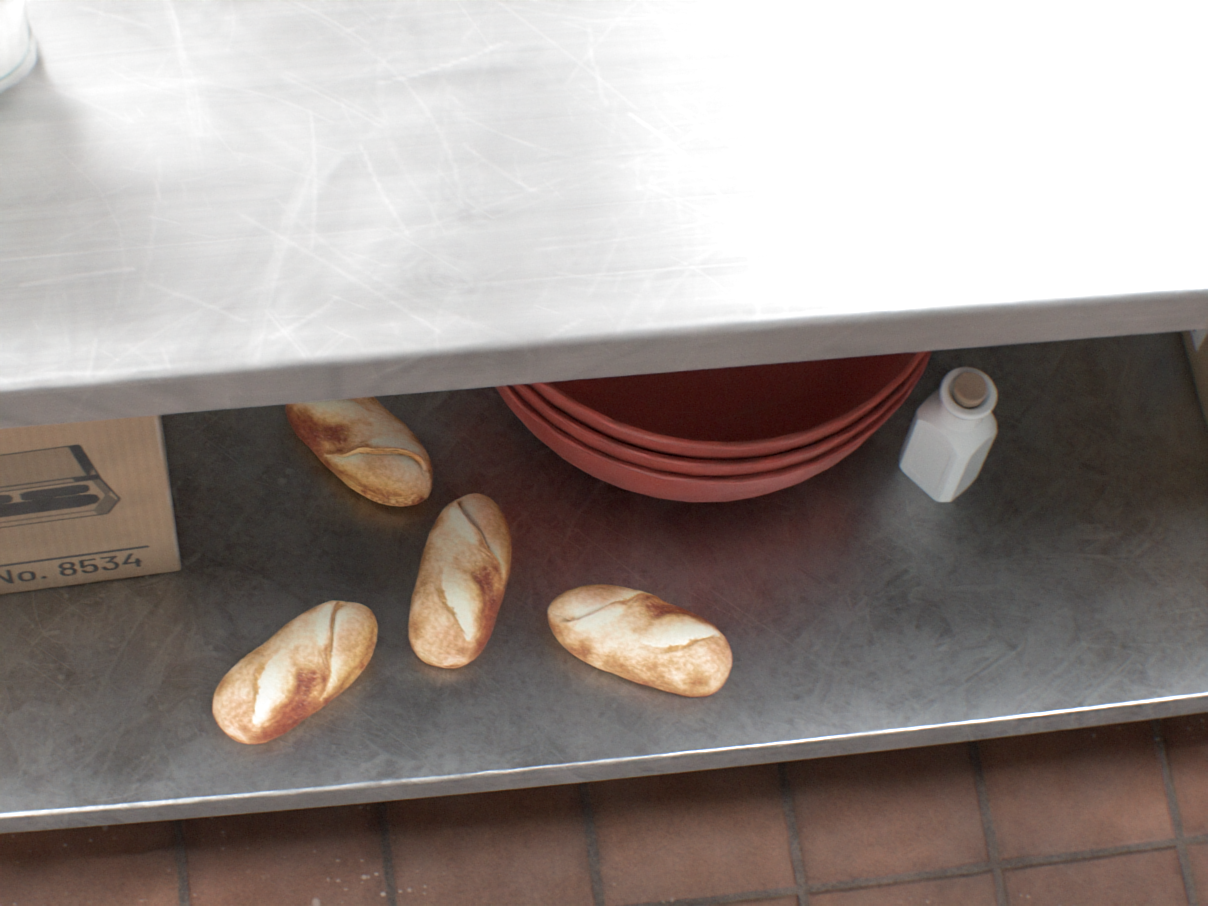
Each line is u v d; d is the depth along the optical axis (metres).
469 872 2.012
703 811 2.036
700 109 1.242
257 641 1.829
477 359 1.188
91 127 1.234
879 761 2.056
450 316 1.187
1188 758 2.057
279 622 1.836
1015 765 2.055
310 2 1.269
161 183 1.219
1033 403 1.923
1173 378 1.935
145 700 1.807
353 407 1.873
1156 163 1.232
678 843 2.024
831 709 1.808
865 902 2.001
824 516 1.878
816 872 2.013
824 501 1.884
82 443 1.660
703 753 1.794
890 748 1.826
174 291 1.192
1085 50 1.263
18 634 1.829
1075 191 1.223
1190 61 1.262
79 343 1.179
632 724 1.802
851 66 1.255
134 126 1.234
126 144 1.229
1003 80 1.253
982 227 1.213
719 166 1.227
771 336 1.196
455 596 1.803
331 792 1.782
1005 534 1.872
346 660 1.786
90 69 1.249
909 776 2.050
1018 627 1.838
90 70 1.249
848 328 1.197
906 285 1.197
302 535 1.867
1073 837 2.026
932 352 1.943
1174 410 1.922
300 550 1.862
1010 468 1.898
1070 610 1.844
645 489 1.799
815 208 1.216
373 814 2.033
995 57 1.260
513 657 1.825
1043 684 1.818
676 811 2.036
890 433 1.910
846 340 1.207
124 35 1.259
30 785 1.777
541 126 1.236
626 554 1.863
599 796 2.042
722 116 1.240
